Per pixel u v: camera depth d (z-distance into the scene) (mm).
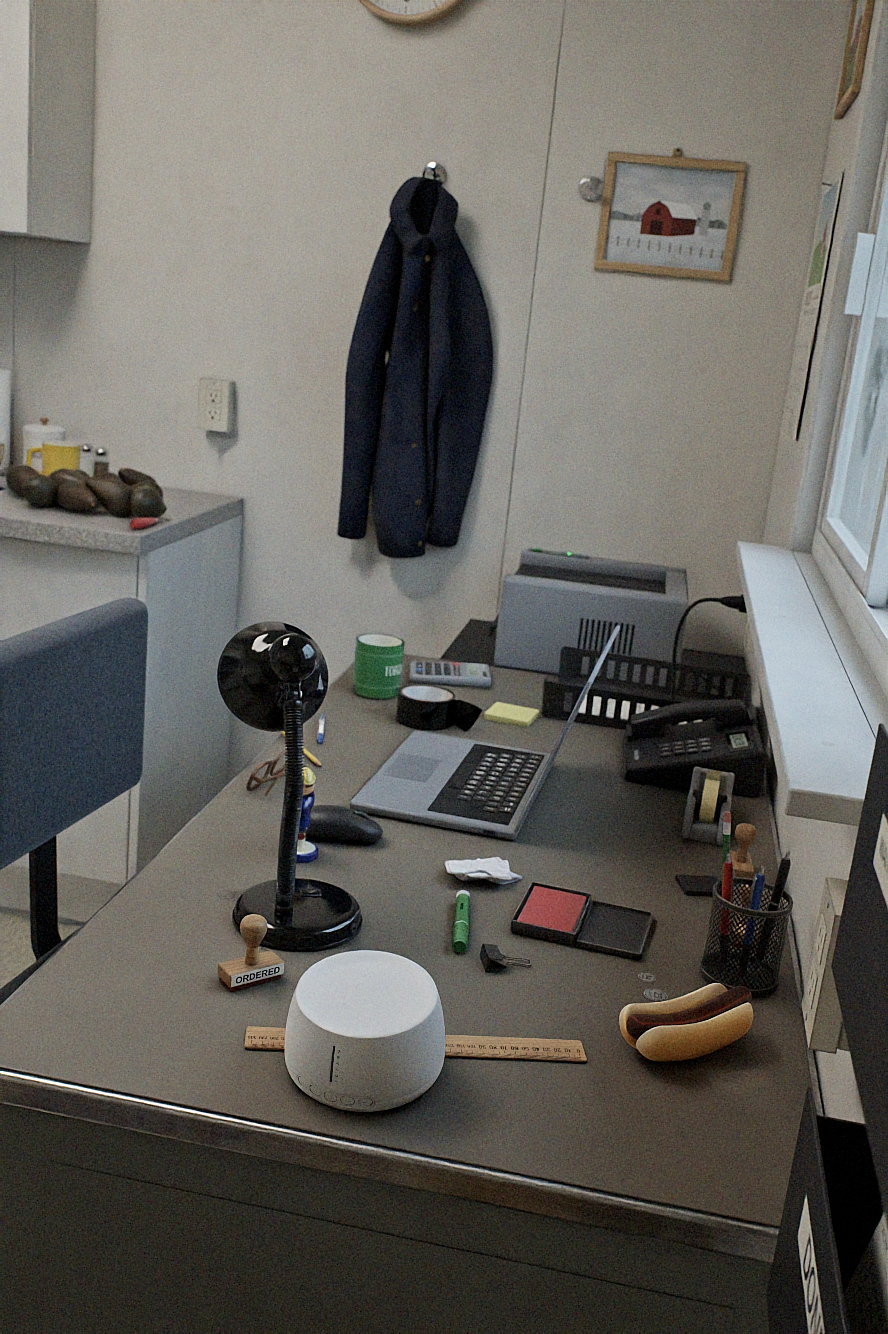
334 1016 1087
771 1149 1090
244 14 2803
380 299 2744
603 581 2707
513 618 2525
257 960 1264
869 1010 715
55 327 3054
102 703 1889
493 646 2745
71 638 1783
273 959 1277
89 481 2648
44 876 1912
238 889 1460
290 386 2985
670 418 2846
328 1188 1079
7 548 2600
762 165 2687
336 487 3023
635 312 2805
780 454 2721
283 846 1344
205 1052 1146
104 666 1877
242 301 2957
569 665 2420
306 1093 1093
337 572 3074
